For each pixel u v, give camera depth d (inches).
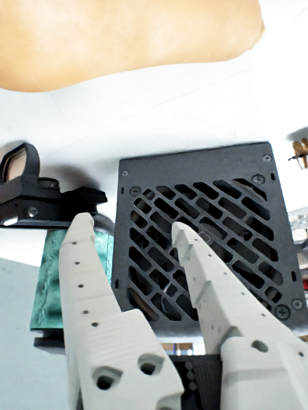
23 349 36.32
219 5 3.80
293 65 5.95
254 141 8.14
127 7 3.09
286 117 7.30
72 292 3.53
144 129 7.72
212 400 2.59
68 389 3.45
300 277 6.31
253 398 2.42
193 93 6.67
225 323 3.67
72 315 3.26
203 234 7.16
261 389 2.49
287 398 2.48
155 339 2.72
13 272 38.64
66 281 3.68
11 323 36.31
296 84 6.39
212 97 6.77
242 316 3.73
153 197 8.05
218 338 3.79
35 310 10.30
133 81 6.38
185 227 5.24
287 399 2.47
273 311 6.11
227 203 7.71
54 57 3.08
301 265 140.14
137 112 7.19
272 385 2.54
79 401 2.79
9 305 36.87
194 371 2.82
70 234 4.38
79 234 4.41
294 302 6.11
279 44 5.54
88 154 8.67
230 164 7.93
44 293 10.32
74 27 2.88
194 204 7.58
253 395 2.44
